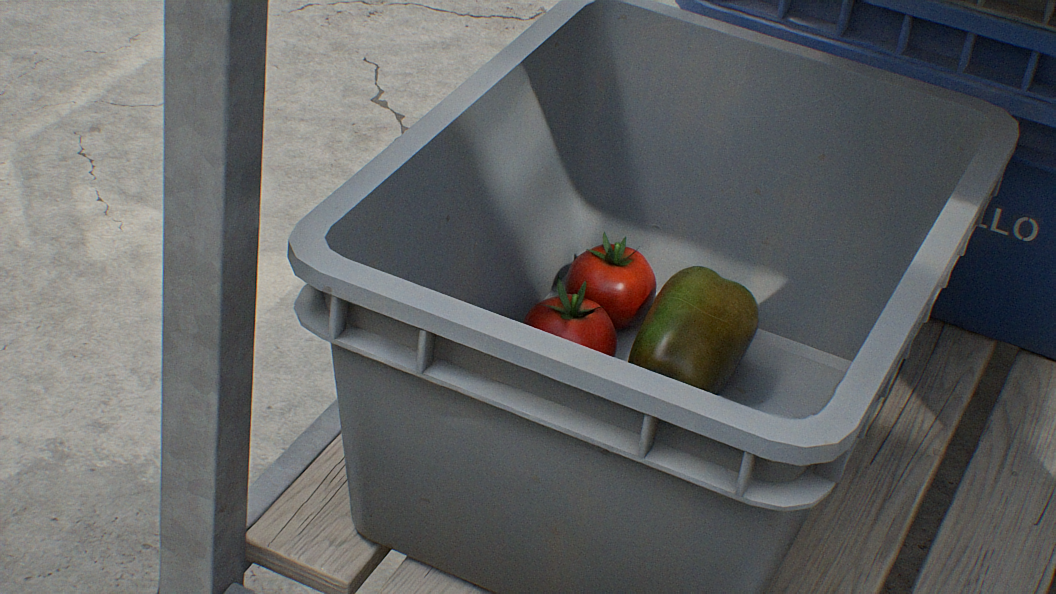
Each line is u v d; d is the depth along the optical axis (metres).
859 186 1.186
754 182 1.216
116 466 1.409
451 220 1.082
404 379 0.951
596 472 0.927
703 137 1.219
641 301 1.218
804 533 1.099
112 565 1.322
